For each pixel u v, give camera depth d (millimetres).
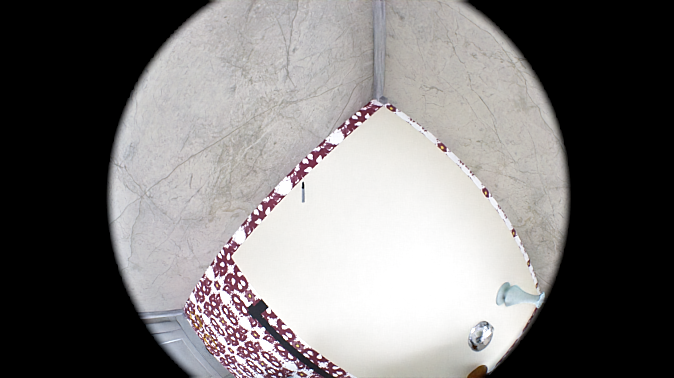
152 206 169
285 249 415
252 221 444
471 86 224
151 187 154
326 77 308
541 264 224
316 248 408
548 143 113
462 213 384
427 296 347
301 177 457
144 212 153
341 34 233
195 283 404
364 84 411
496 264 330
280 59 208
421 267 368
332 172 450
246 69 181
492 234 355
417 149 440
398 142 450
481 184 395
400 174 429
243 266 415
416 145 443
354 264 390
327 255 402
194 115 166
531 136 155
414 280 363
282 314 373
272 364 328
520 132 180
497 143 263
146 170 132
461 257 358
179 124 152
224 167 281
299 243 415
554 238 153
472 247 358
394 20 213
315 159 465
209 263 419
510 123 194
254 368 320
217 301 395
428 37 202
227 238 428
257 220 443
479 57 151
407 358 301
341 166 451
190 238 300
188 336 475
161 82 82
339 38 239
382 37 271
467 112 286
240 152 291
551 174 132
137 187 123
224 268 420
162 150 147
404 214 404
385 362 306
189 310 389
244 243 430
